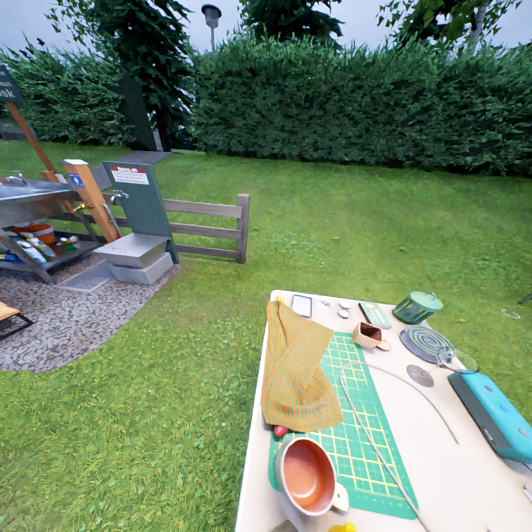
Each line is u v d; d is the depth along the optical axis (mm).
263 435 349
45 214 1392
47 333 1115
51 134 5459
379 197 3202
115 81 4481
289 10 5718
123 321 1229
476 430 378
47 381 893
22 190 1466
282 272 1894
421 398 424
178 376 953
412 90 3948
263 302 1482
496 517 283
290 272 1905
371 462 325
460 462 334
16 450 678
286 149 4961
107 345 1075
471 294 1775
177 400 860
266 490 291
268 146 4989
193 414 819
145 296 1451
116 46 5574
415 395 428
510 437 333
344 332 572
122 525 558
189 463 689
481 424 375
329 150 4924
